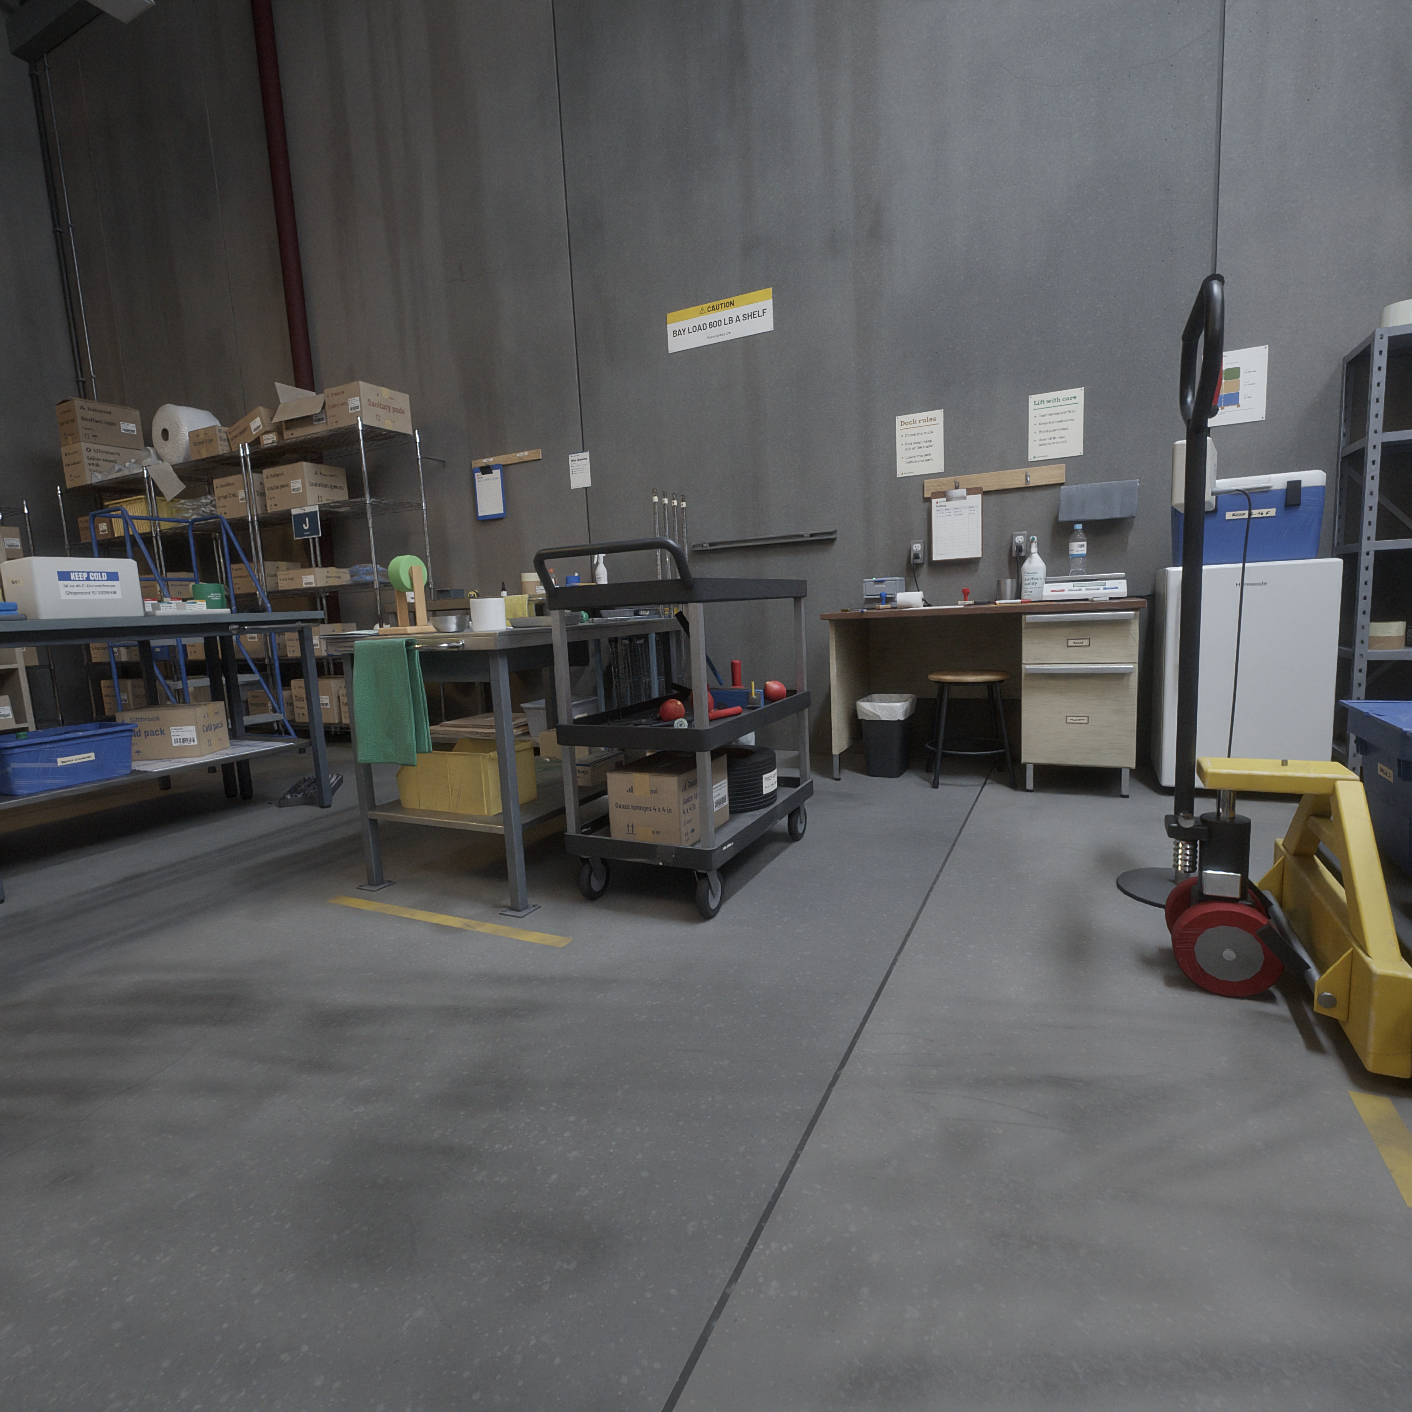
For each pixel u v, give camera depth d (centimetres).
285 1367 82.1
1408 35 264.2
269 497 481.1
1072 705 283.6
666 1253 94.2
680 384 405.4
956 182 333.3
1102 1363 78.1
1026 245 324.8
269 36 489.5
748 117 369.6
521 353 448.0
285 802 337.5
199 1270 95.2
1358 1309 82.4
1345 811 131.9
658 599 181.5
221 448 489.3
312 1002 161.5
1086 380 321.9
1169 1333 80.9
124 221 597.5
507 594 478.2
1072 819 261.4
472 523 482.8
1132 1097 118.4
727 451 398.8
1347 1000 124.6
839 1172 106.1
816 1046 136.3
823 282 364.7
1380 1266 87.4
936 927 182.3
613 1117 120.0
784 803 228.7
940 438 350.8
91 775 261.8
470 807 216.2
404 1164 112.0
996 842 241.6
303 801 339.6
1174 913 160.0
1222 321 123.6
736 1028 143.4
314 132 495.9
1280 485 260.4
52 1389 81.0
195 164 551.4
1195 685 147.5
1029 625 286.3
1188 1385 75.5
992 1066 127.9
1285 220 285.8
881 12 337.0
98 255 618.8
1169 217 301.4
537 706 400.6
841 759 378.1
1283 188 284.7
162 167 568.1
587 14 399.3
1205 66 289.9
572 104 410.5
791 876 221.0
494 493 468.1
